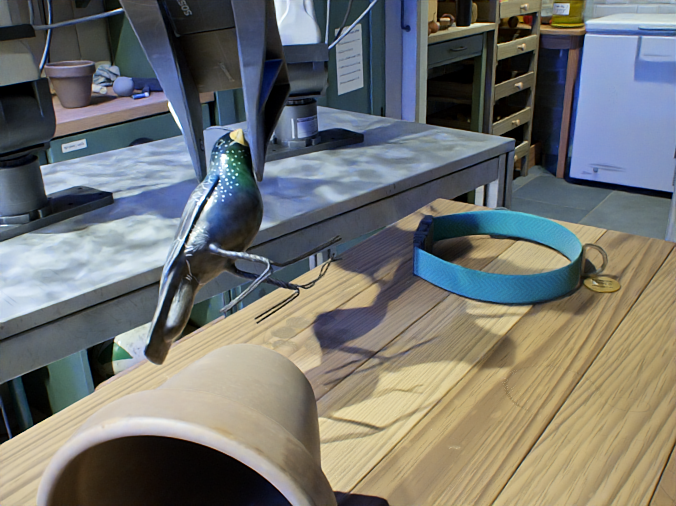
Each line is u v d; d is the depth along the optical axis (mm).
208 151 976
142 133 1640
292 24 861
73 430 406
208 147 998
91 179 864
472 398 422
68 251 642
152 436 306
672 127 3298
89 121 1515
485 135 1009
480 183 951
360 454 377
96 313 576
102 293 573
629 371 443
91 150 1537
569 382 434
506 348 475
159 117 1670
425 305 538
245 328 513
